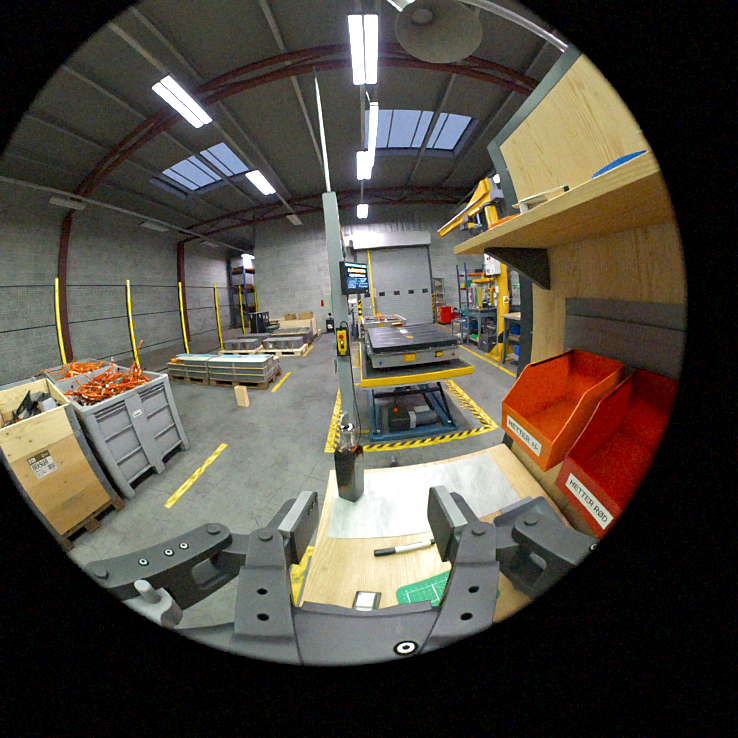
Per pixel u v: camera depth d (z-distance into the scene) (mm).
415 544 242
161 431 1410
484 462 436
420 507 356
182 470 1321
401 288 8447
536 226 197
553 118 160
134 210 5703
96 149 2156
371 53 1354
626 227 86
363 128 3103
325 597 141
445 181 6597
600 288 186
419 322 8408
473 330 5242
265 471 1483
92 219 3942
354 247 8172
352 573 200
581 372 222
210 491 1149
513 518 201
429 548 226
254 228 9341
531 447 185
